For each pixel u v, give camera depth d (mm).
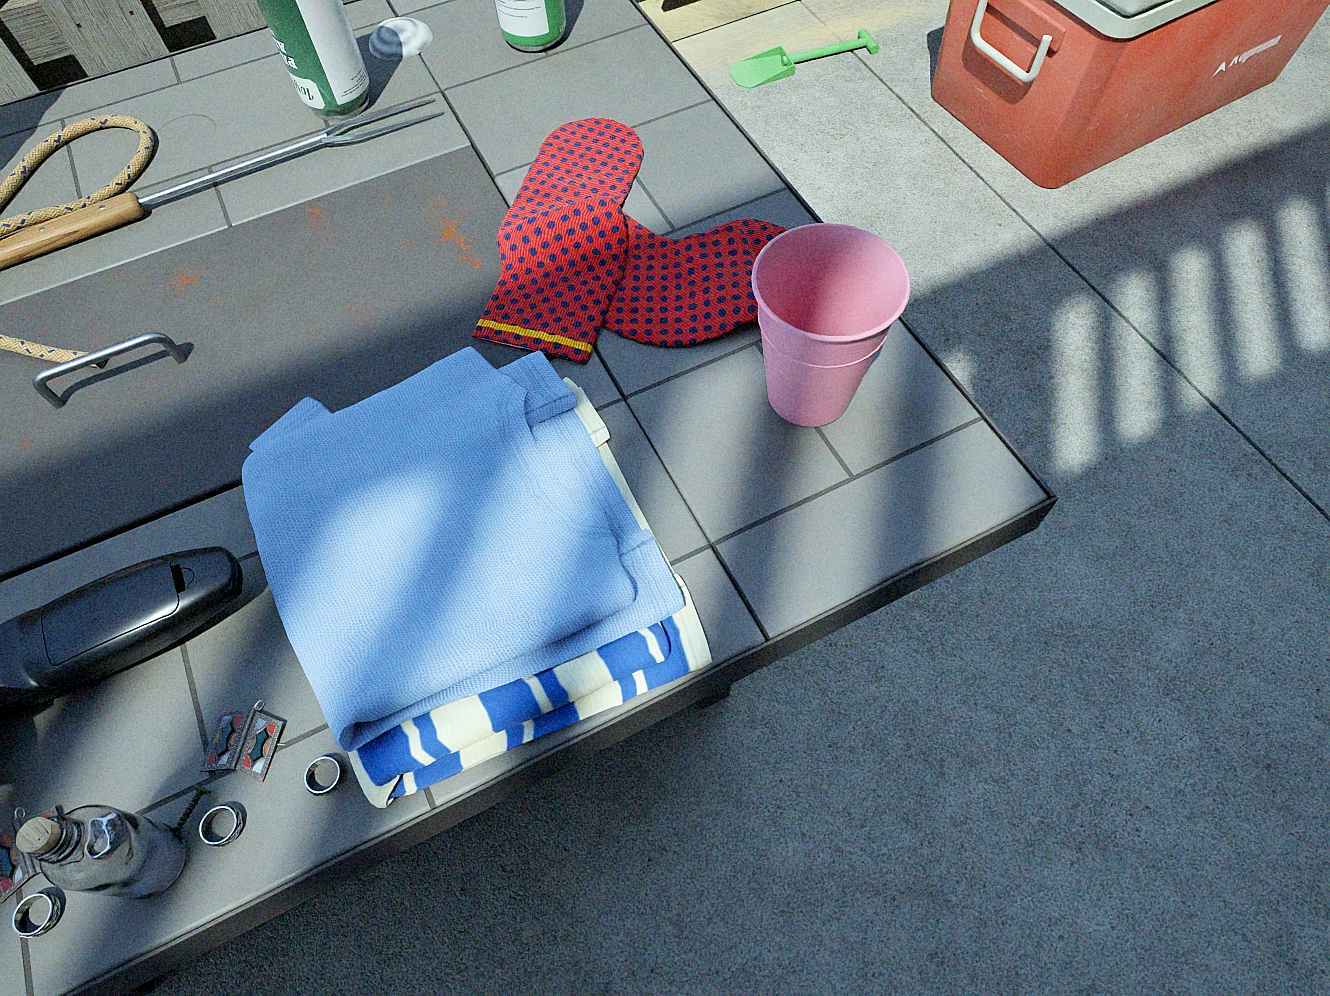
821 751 1101
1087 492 1277
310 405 627
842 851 1042
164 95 818
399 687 484
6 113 811
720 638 534
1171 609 1183
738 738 1112
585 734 506
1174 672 1140
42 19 1403
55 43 1437
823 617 539
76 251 718
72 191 755
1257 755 1084
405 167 756
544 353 646
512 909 1020
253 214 734
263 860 478
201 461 608
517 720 496
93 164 772
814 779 1084
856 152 1661
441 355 649
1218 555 1221
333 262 701
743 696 1140
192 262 705
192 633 546
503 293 674
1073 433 1329
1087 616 1182
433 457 584
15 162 776
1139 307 1450
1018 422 1342
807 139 1683
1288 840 1034
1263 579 1201
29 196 753
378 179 749
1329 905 999
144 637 510
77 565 572
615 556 551
